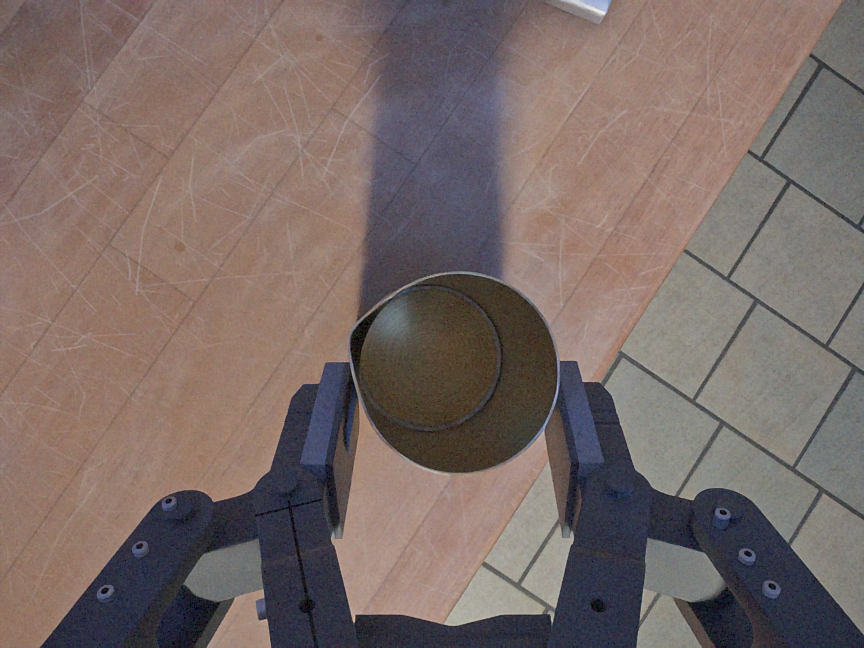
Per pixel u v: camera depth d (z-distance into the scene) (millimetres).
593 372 286
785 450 1173
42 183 275
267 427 276
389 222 283
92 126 277
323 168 282
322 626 102
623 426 1157
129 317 275
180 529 124
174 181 278
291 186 281
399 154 285
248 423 276
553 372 156
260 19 283
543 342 164
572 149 289
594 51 292
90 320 274
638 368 1163
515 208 287
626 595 106
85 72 278
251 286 278
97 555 270
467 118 287
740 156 295
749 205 1188
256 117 281
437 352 278
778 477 1170
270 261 279
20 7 277
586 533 122
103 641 106
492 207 286
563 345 285
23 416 271
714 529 122
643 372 1163
